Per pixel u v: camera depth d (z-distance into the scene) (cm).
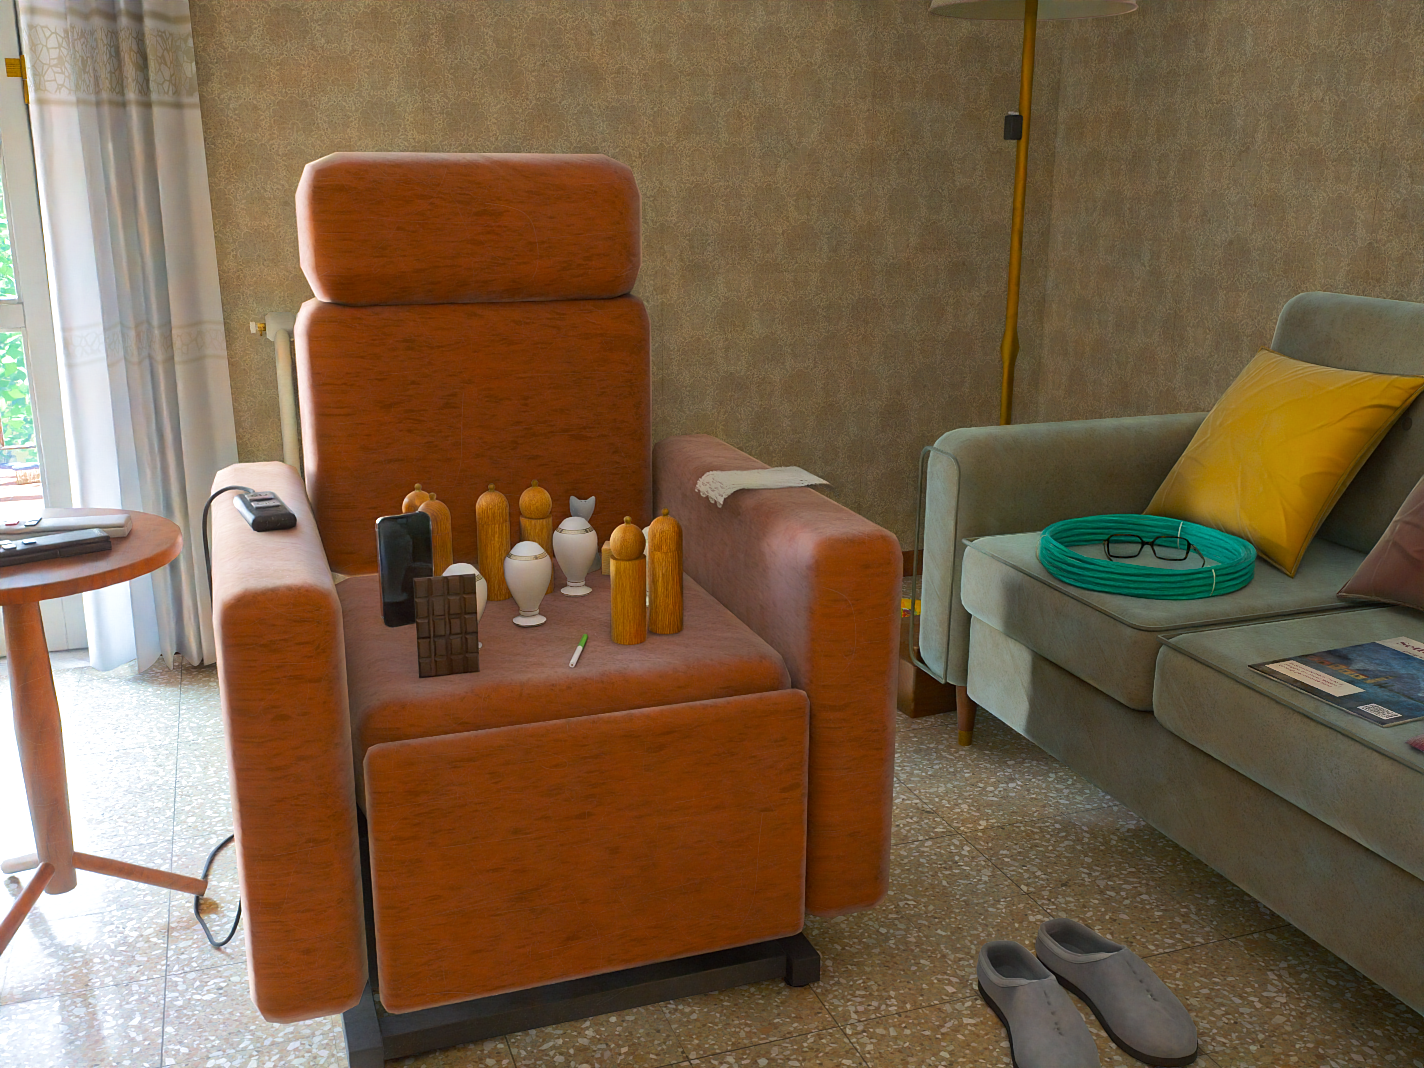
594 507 210.0
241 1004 174.0
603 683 158.1
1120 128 316.0
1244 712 166.7
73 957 184.1
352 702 156.4
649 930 161.3
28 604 179.5
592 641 169.0
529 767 150.5
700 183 311.8
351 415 193.8
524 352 200.1
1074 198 335.2
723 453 206.7
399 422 196.4
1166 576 195.4
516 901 154.2
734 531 184.8
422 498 181.1
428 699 152.2
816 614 162.7
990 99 331.3
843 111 319.2
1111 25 315.8
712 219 314.9
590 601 184.5
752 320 324.7
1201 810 182.2
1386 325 216.3
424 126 288.0
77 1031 168.5
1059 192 340.9
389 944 150.3
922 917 195.1
